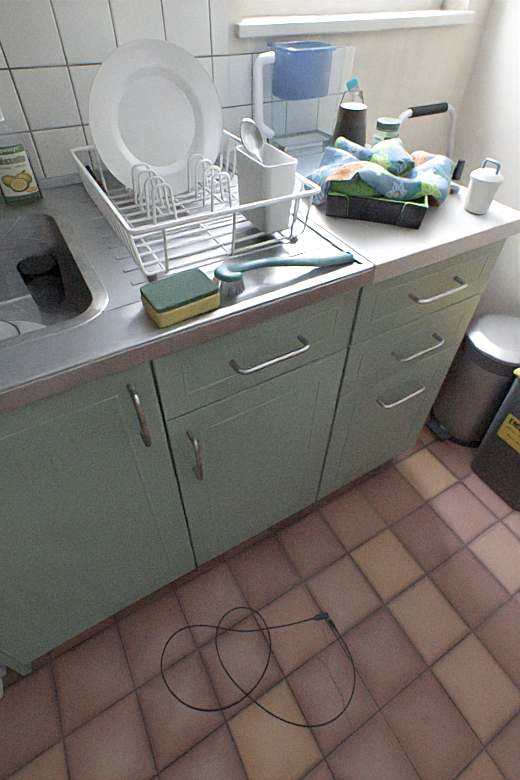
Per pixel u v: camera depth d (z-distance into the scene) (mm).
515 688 1033
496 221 819
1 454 564
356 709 995
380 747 950
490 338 1294
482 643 1096
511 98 1240
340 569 1218
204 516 959
